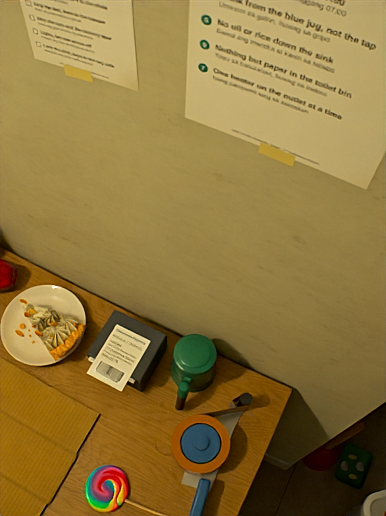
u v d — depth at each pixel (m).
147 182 0.671
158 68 0.498
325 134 0.467
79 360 1.003
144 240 0.805
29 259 1.142
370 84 0.401
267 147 0.517
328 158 0.489
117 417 0.945
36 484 0.861
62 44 0.530
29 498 0.847
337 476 1.628
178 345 0.918
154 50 0.481
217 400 0.973
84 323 1.023
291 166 0.524
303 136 0.482
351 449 1.679
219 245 0.713
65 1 0.477
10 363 0.983
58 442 0.905
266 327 0.850
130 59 0.504
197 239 0.728
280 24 0.395
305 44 0.400
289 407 1.123
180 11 0.430
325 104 0.439
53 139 0.693
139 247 0.832
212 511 0.859
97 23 0.483
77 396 0.963
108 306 1.071
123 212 0.765
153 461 0.904
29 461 0.882
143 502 0.863
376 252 0.567
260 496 1.590
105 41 0.499
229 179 0.589
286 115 0.471
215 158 0.570
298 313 0.762
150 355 0.940
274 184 0.559
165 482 0.884
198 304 0.902
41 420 0.926
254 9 0.395
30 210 0.922
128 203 0.737
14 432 0.909
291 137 0.491
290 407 1.120
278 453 1.521
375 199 0.503
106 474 0.876
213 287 0.823
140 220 0.760
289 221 0.598
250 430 0.943
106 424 0.937
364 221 0.536
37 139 0.712
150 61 0.495
